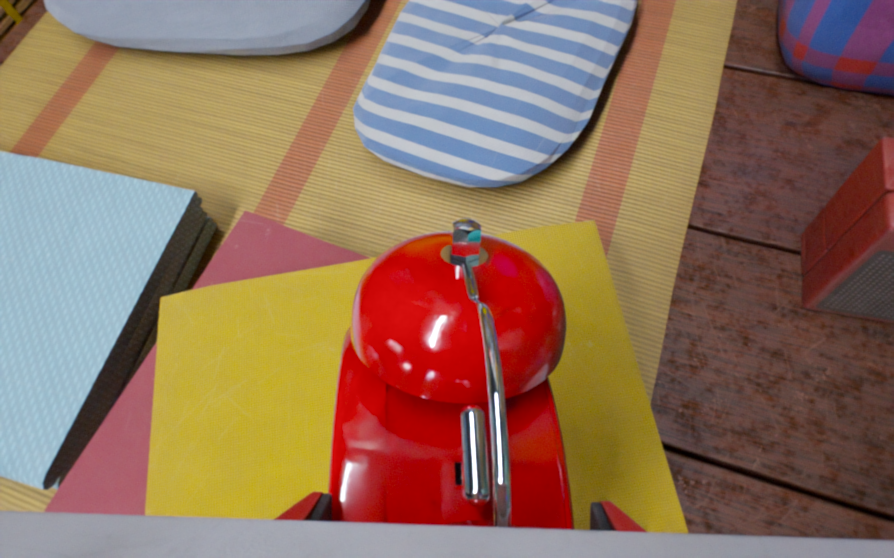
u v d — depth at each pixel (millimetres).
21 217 540
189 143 653
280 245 471
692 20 672
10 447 450
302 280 404
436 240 156
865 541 64
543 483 139
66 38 745
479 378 133
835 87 625
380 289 141
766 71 638
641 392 356
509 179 546
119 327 488
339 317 391
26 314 498
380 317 138
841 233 467
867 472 461
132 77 705
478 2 628
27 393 467
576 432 345
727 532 452
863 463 464
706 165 592
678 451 489
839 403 484
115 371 502
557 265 392
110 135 668
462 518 134
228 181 627
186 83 693
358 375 154
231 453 357
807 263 522
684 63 645
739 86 631
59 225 533
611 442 342
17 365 478
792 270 537
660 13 678
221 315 397
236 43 648
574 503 329
